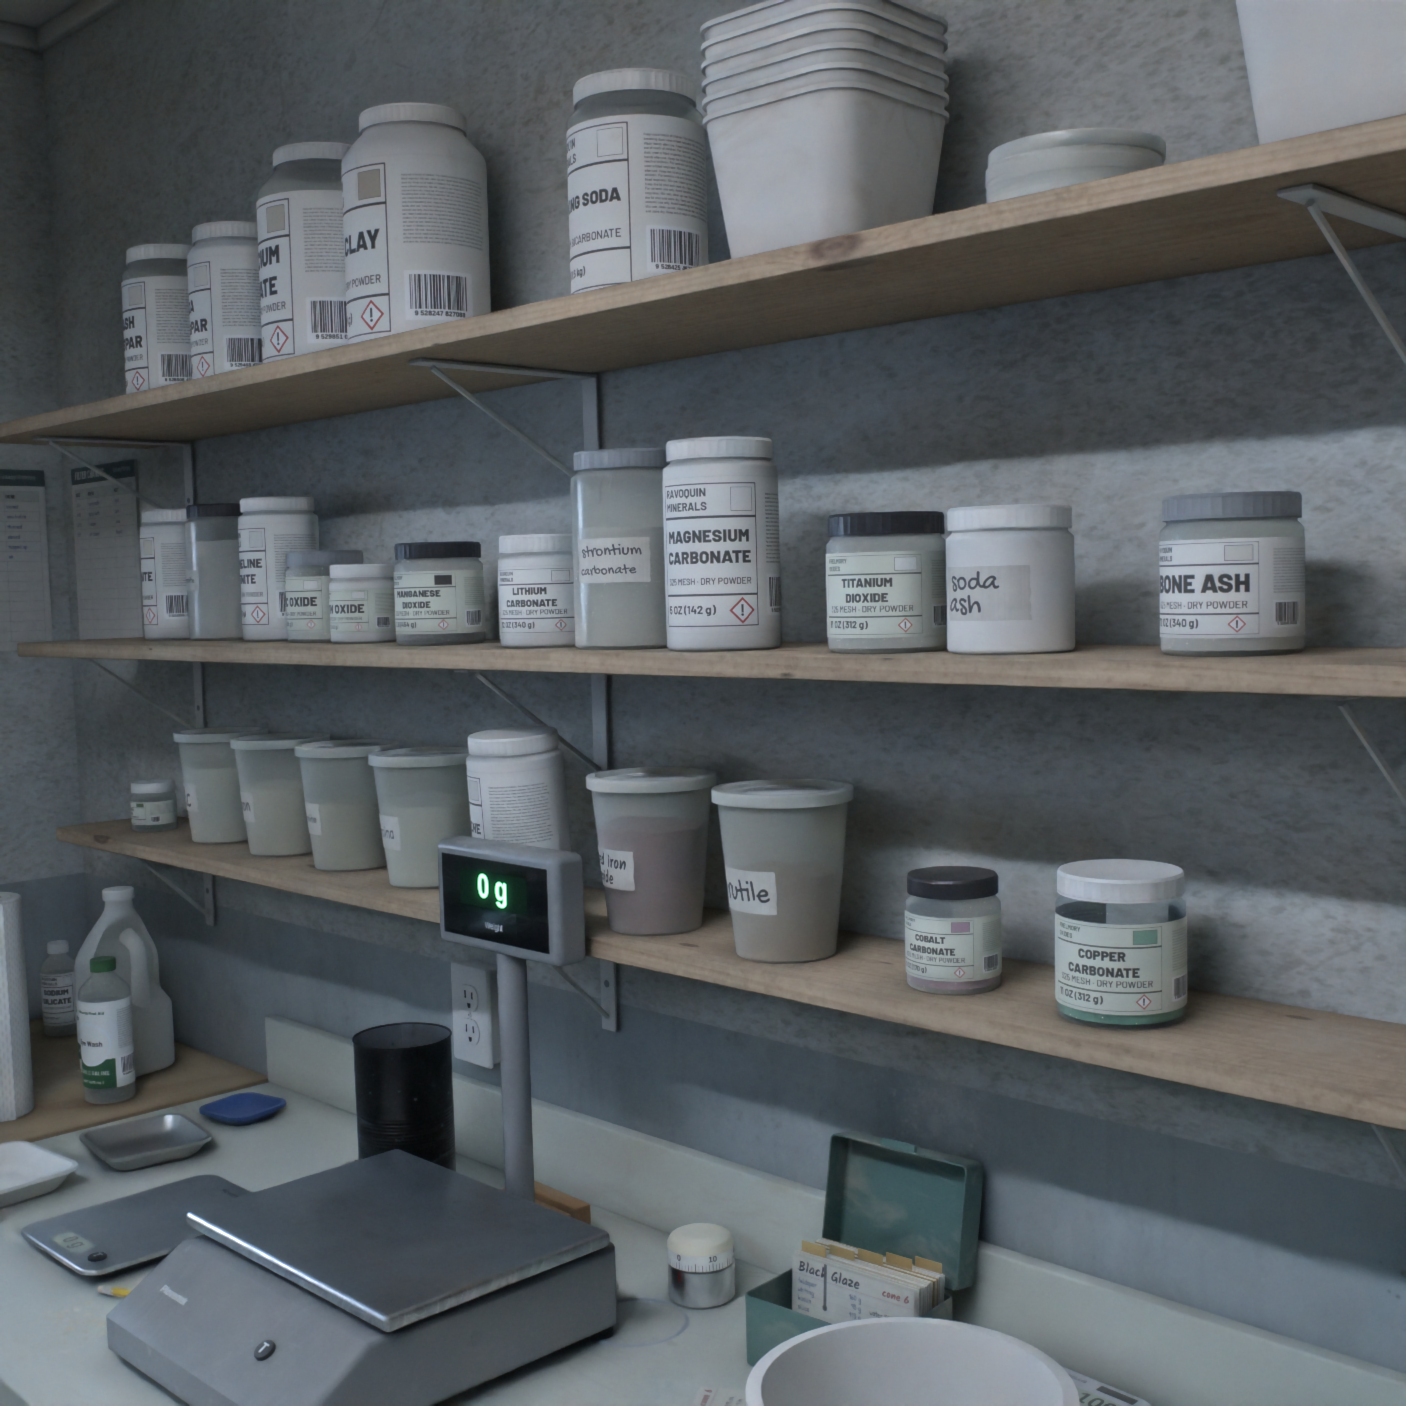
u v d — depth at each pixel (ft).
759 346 4.985
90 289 8.136
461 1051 6.186
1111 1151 4.300
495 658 4.895
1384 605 3.691
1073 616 3.840
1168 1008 3.727
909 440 4.608
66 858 8.588
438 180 5.398
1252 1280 4.036
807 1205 4.998
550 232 5.633
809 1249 4.637
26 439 7.161
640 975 5.570
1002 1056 4.528
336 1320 4.236
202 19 7.192
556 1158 5.856
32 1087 6.950
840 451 4.788
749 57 4.055
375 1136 5.443
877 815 4.785
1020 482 4.357
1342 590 3.758
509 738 5.182
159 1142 6.486
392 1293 4.239
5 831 8.358
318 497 6.784
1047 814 4.370
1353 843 3.781
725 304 4.202
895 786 4.730
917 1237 4.670
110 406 6.278
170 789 7.349
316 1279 4.341
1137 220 3.315
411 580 5.439
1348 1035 3.631
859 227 3.995
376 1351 4.116
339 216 5.830
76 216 8.194
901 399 4.617
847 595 4.014
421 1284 4.291
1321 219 3.104
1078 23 4.135
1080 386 4.207
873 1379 3.411
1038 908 4.411
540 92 5.619
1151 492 4.086
